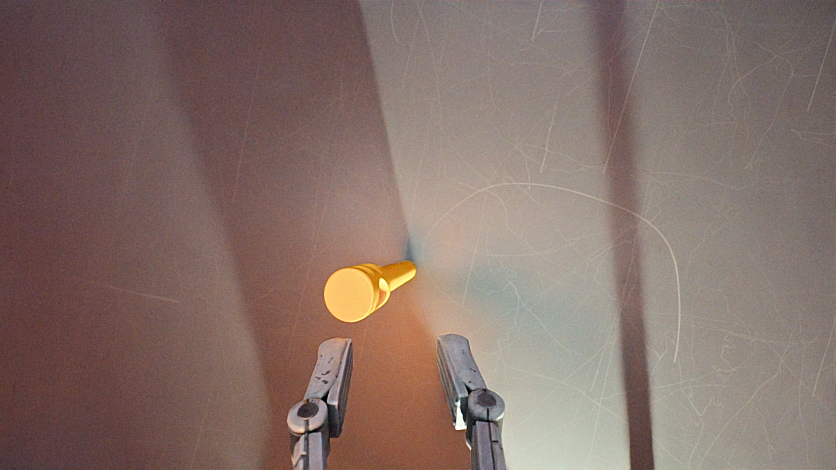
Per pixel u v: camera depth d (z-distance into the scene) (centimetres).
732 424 22.6
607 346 24.2
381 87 27.8
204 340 30.7
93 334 33.1
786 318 22.1
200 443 30.5
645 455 23.6
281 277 29.3
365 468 27.5
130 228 32.5
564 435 24.6
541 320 25.1
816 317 21.8
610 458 24.0
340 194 28.3
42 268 34.5
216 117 30.8
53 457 33.8
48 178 34.6
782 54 22.4
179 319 31.2
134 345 32.1
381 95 27.8
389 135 27.6
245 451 29.6
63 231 34.1
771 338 22.2
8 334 35.3
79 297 33.5
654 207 23.7
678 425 23.2
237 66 30.5
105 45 33.5
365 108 28.1
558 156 25.0
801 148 22.1
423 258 26.9
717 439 22.7
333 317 28.3
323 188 28.7
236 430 29.8
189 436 30.8
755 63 22.7
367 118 28.0
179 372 31.1
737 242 22.7
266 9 30.0
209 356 30.5
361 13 28.3
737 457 22.5
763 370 22.3
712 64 23.2
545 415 24.9
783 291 22.2
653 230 23.7
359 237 27.9
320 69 28.9
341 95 28.5
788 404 22.0
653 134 23.8
